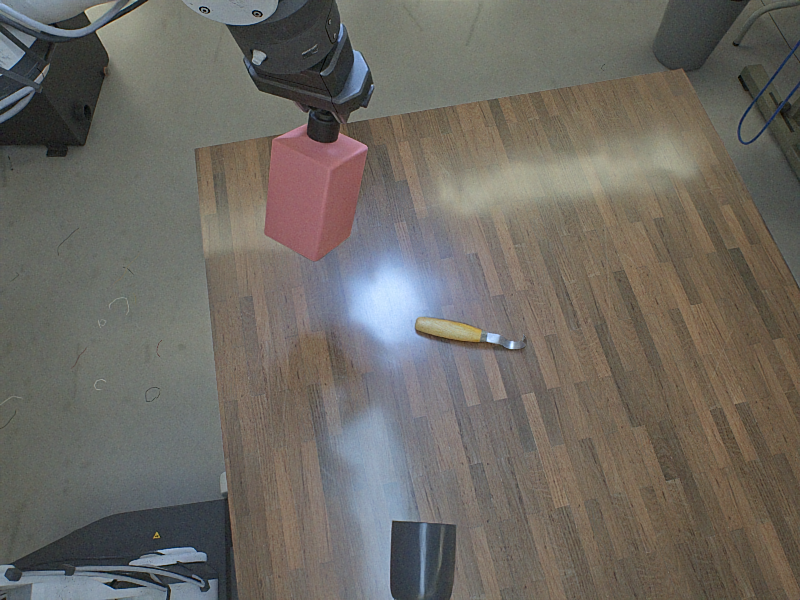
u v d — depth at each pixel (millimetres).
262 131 1986
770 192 1911
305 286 924
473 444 829
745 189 1005
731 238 967
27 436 1574
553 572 764
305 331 894
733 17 1888
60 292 1743
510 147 1035
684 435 837
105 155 1941
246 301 912
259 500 796
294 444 827
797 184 1925
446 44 2153
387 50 2138
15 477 1531
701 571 766
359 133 1043
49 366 1652
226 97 2044
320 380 864
